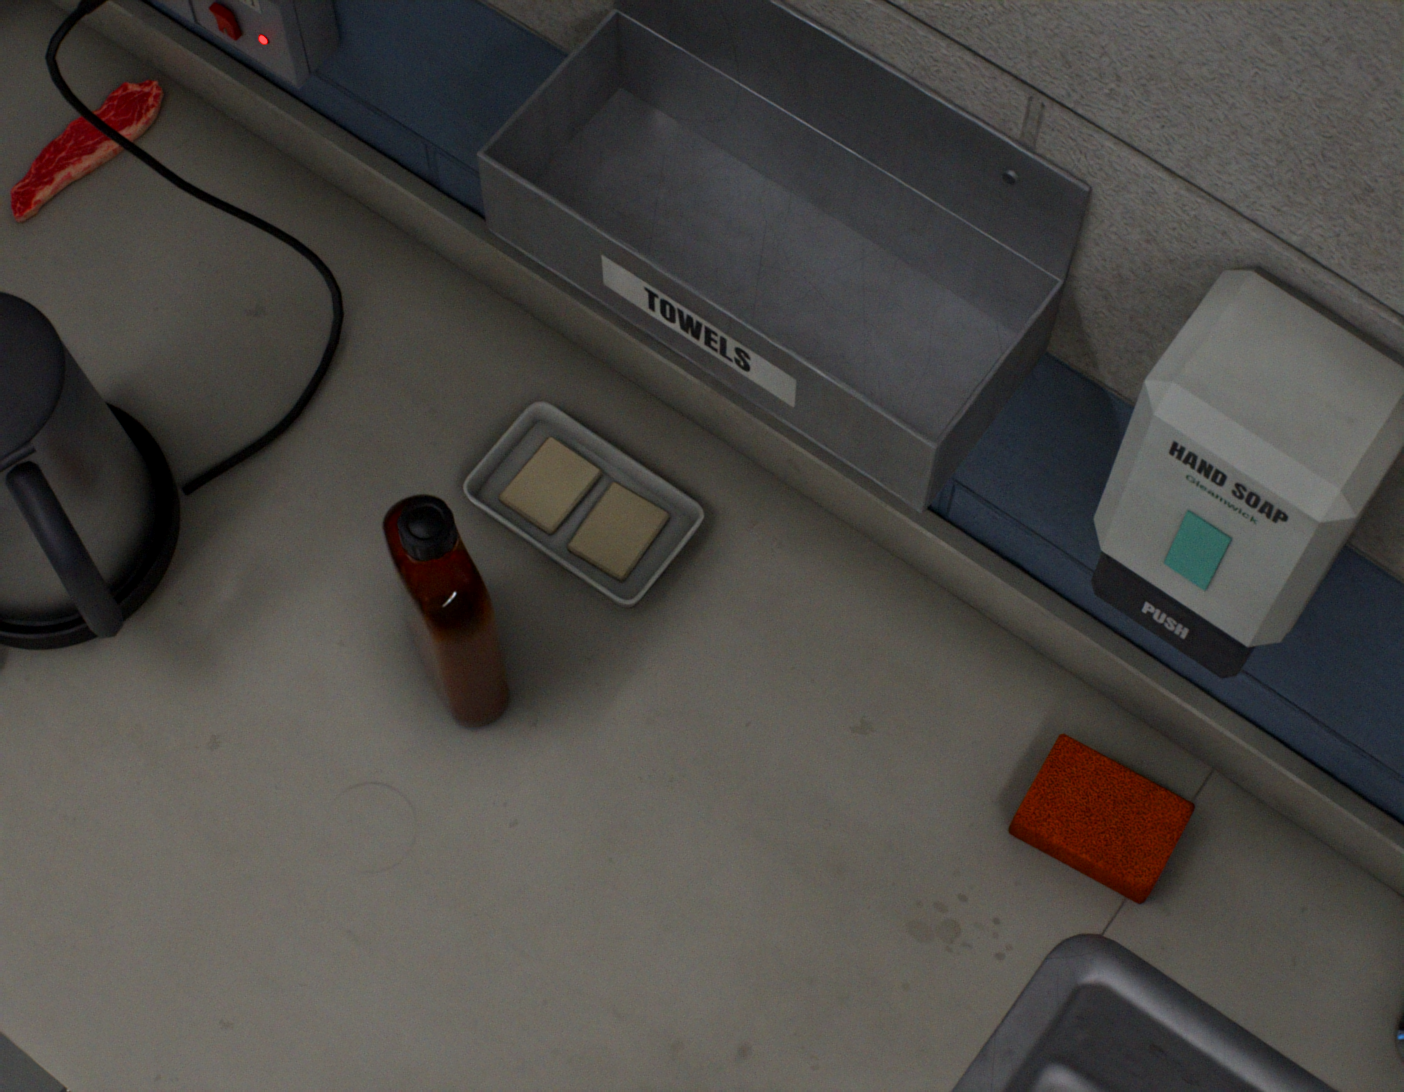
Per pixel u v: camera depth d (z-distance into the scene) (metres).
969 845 1.440
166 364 1.569
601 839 1.439
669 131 1.275
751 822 1.445
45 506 1.309
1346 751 1.366
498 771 1.456
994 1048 1.387
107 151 1.628
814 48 1.132
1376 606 1.214
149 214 1.618
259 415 1.554
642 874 1.431
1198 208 1.041
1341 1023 1.394
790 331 1.225
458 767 1.457
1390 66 0.882
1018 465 1.352
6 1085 2.267
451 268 1.601
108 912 1.416
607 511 1.515
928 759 1.462
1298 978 1.406
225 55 1.601
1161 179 1.042
